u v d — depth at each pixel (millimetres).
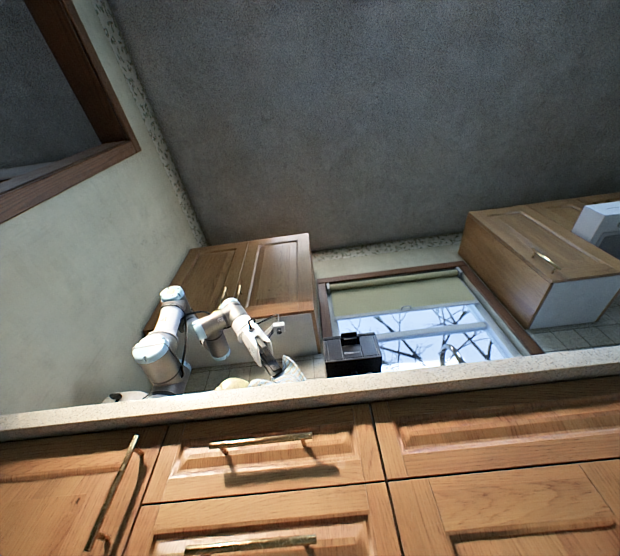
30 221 813
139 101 1440
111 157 1162
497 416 543
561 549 393
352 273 1901
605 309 1300
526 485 450
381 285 1808
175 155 1711
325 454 528
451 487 459
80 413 604
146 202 1392
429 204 1996
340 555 416
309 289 1321
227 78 1488
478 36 1432
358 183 1876
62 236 909
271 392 588
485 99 1608
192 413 589
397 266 1902
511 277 1418
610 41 1471
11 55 1388
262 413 604
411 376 578
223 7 1320
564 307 1277
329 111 1606
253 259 1600
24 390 742
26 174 910
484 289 1603
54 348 837
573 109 1662
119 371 1080
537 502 432
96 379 971
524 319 1362
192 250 1779
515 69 1526
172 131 1630
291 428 567
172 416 593
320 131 1668
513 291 1416
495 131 1717
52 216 883
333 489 477
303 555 419
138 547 447
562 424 516
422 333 1502
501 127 1704
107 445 585
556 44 1468
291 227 2055
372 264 1956
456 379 561
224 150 1707
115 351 1072
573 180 1937
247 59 1443
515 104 1631
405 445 524
